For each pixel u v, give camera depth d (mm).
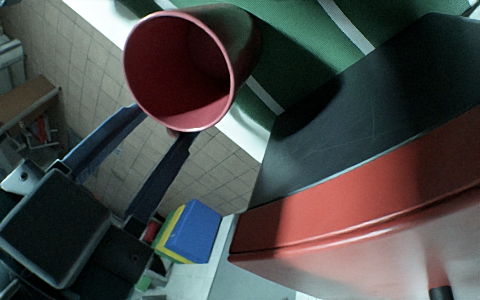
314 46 171
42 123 1693
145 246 85
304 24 161
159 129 1641
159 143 1762
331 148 117
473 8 99
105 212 66
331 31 157
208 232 2108
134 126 143
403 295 116
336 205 87
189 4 170
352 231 73
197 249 1917
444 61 79
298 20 160
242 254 112
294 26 164
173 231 2013
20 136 1927
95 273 65
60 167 86
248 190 1881
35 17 1136
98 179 2785
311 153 129
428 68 87
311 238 85
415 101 83
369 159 88
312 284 119
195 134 159
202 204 2250
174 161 134
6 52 1232
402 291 108
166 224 2428
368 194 77
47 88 1570
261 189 146
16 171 65
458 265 68
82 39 1212
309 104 181
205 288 1661
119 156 2120
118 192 2847
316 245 80
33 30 1229
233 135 269
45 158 2259
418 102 81
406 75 99
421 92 83
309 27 161
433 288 96
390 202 66
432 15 108
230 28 114
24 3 1054
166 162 130
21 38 1314
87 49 1265
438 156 59
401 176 69
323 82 189
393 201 65
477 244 53
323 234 82
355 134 107
